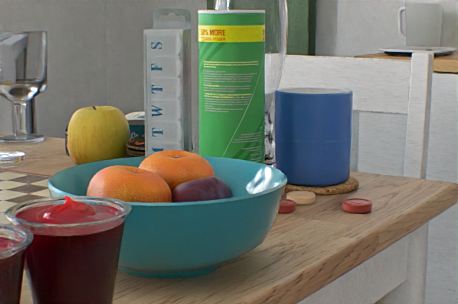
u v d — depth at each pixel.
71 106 3.121
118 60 3.228
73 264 0.462
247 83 0.811
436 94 2.119
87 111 0.974
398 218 0.758
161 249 0.544
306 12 2.651
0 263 0.401
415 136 1.219
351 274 0.755
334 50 2.720
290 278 0.591
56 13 3.005
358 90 1.271
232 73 0.806
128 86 3.219
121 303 0.537
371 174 0.951
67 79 3.088
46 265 0.462
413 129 1.221
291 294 0.593
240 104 0.812
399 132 2.191
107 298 0.484
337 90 0.899
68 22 3.062
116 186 0.570
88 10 3.146
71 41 3.086
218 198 0.585
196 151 3.085
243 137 0.819
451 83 2.092
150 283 0.577
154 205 0.530
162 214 0.533
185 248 0.546
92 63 3.195
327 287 0.715
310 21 2.700
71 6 3.066
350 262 0.674
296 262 0.624
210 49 0.809
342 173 0.861
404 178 0.928
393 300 0.893
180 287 0.568
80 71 3.143
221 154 0.821
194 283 0.577
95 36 3.194
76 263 0.462
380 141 2.225
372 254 0.712
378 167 2.239
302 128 0.843
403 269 0.869
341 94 0.843
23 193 0.804
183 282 0.579
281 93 0.854
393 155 2.209
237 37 0.801
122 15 3.186
